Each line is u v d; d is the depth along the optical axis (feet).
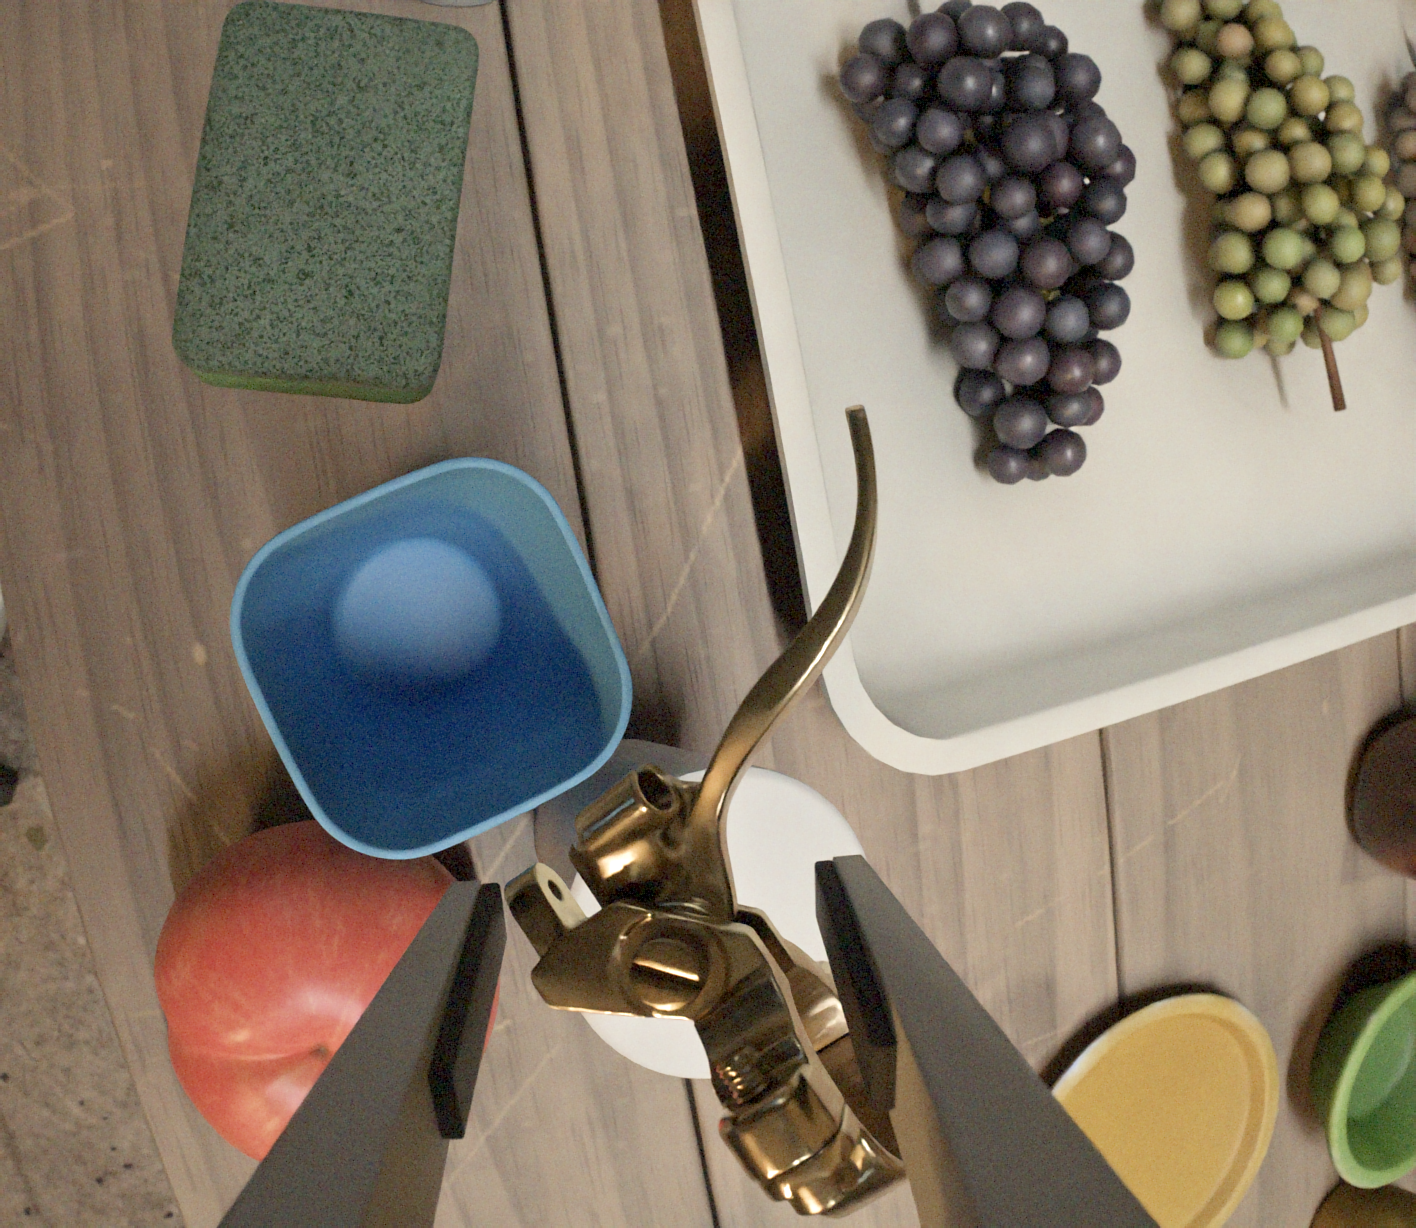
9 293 0.808
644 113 0.954
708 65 0.841
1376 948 1.306
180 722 0.873
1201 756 1.182
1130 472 1.113
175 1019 0.690
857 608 0.361
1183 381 1.128
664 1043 0.630
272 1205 0.195
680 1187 1.030
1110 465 1.105
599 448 0.963
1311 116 1.013
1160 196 1.109
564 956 0.338
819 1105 0.279
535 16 0.919
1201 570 1.149
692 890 0.348
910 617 1.046
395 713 0.897
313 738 0.667
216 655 0.879
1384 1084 1.299
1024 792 1.112
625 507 0.973
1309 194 0.958
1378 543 1.235
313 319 0.788
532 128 0.928
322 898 0.709
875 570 1.032
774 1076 0.294
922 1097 0.232
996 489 1.065
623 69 0.946
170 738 0.871
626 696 0.645
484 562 0.905
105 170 0.823
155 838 0.871
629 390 0.967
